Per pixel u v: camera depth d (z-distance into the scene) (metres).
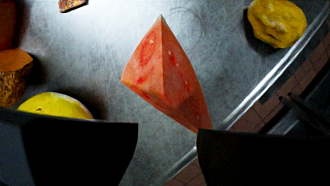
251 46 0.245
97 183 0.053
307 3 0.231
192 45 0.233
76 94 0.232
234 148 0.058
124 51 0.223
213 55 0.242
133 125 0.087
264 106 1.314
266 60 0.256
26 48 0.196
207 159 0.080
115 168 0.068
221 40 0.236
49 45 0.202
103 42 0.215
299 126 1.191
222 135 0.068
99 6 0.198
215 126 0.282
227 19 0.227
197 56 0.239
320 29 1.149
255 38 0.241
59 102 0.174
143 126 0.264
